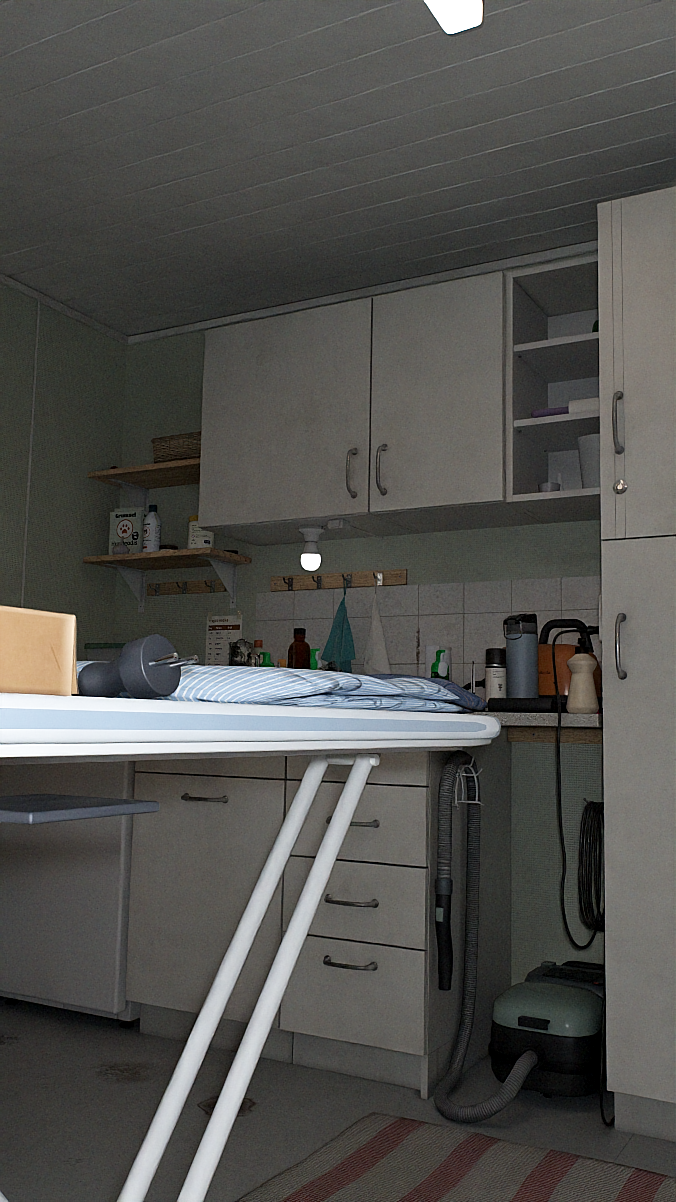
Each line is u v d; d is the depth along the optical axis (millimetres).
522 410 2876
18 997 3115
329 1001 2565
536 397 2990
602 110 2441
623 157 2639
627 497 2352
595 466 2994
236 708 595
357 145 2609
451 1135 2205
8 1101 2373
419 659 3203
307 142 2605
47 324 3585
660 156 2631
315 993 2586
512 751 3036
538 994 2468
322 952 2590
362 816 2580
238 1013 2686
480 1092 2493
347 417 3027
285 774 2706
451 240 3111
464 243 3128
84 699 491
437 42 2210
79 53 2270
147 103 2450
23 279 3450
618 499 2361
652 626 2292
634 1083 2201
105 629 3779
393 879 2520
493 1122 2306
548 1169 2045
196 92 2403
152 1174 825
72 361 3686
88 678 611
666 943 2202
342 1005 2547
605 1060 2428
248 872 2720
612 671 2323
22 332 3482
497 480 2778
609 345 2413
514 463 2799
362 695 879
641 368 2370
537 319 3029
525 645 2625
